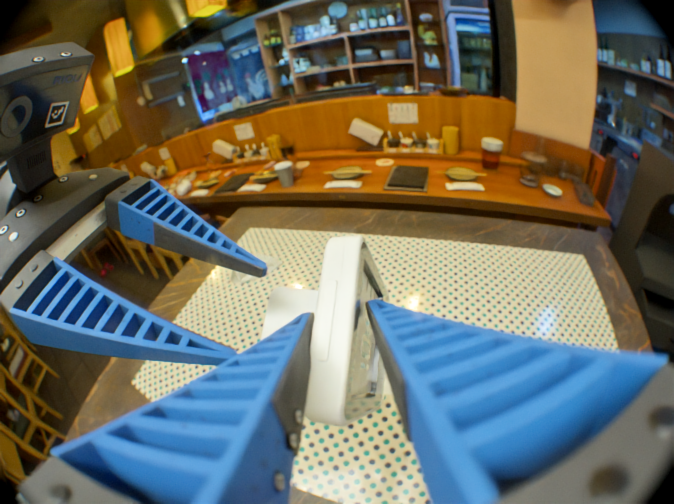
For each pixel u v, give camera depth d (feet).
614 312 1.121
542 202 2.665
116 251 8.711
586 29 1.319
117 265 8.203
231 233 2.817
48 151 0.226
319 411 0.227
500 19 2.610
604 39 3.280
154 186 0.433
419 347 0.169
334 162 4.573
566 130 2.690
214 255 0.400
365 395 0.338
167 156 6.468
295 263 2.213
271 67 9.776
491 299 1.561
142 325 0.242
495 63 3.652
